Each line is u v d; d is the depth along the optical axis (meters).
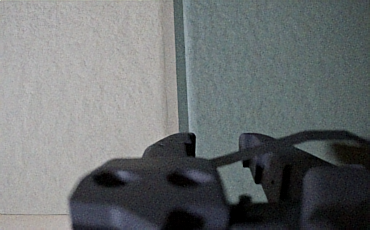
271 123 0.231
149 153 0.099
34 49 0.223
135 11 0.224
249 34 0.226
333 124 0.232
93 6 0.222
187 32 0.225
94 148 0.229
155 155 0.098
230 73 0.228
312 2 0.226
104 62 0.225
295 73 0.229
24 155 0.227
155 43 0.226
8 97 0.224
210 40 0.226
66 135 0.228
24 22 0.221
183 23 0.226
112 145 0.229
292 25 0.227
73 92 0.226
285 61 0.228
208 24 0.225
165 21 0.226
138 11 0.224
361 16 0.228
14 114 0.225
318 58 0.229
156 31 0.225
